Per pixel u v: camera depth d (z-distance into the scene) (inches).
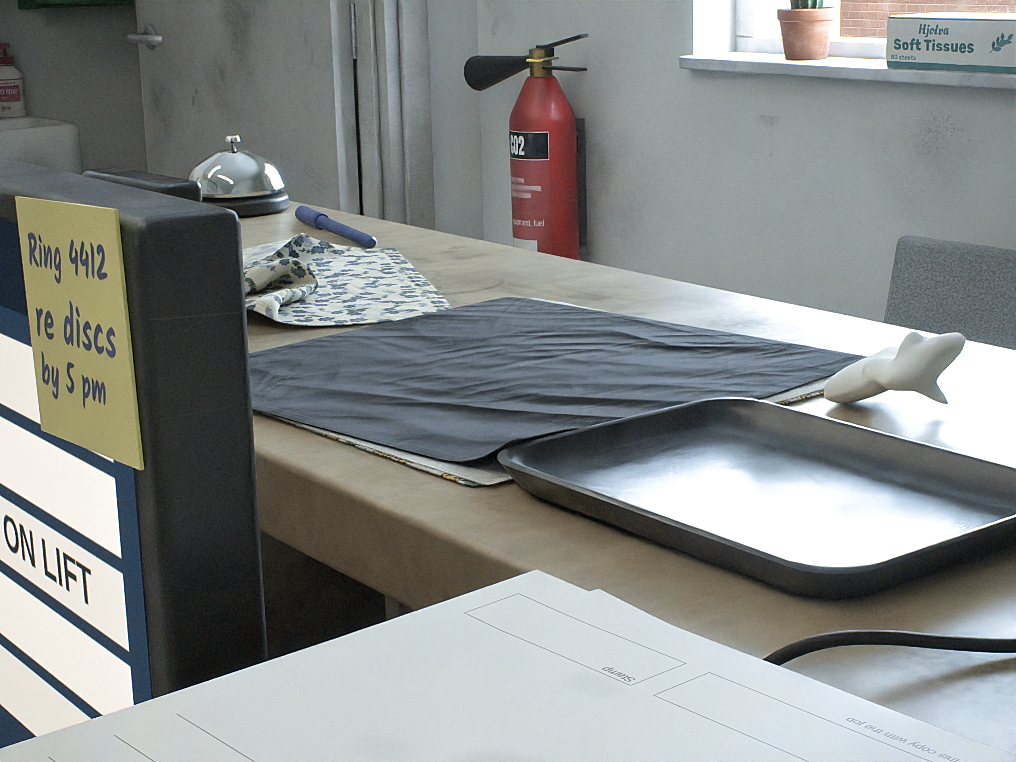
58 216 20.99
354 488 28.06
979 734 18.95
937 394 31.42
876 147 101.04
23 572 24.18
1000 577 23.47
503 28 127.86
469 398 32.67
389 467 29.08
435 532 26.11
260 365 35.65
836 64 101.24
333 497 28.43
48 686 24.11
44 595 23.65
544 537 25.50
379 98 127.74
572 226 121.13
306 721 17.63
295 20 131.61
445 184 131.23
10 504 24.16
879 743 16.82
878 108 100.44
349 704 17.99
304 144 133.55
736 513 25.84
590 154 122.14
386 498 27.47
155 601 20.66
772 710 17.59
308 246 48.30
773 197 108.40
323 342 37.54
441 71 129.23
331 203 131.85
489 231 133.43
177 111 149.27
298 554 43.62
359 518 27.85
